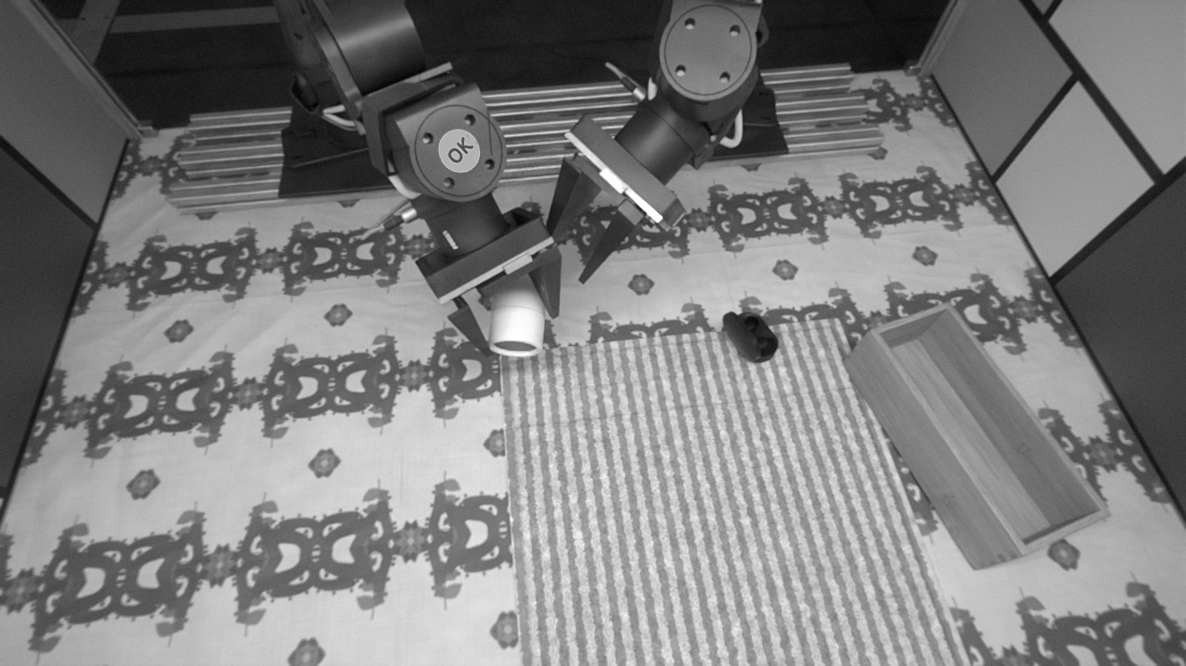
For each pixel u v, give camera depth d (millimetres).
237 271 772
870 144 860
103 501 633
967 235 809
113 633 574
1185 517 631
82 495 636
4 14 691
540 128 855
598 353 716
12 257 668
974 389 658
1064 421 684
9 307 658
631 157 467
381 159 413
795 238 805
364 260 782
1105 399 698
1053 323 745
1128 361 676
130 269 772
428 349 721
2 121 674
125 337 726
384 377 703
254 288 760
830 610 585
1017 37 781
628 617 581
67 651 567
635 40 2324
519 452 658
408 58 416
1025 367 716
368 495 638
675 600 588
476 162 387
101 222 807
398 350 720
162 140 880
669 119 462
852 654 567
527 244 482
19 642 570
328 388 696
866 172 862
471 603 589
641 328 737
